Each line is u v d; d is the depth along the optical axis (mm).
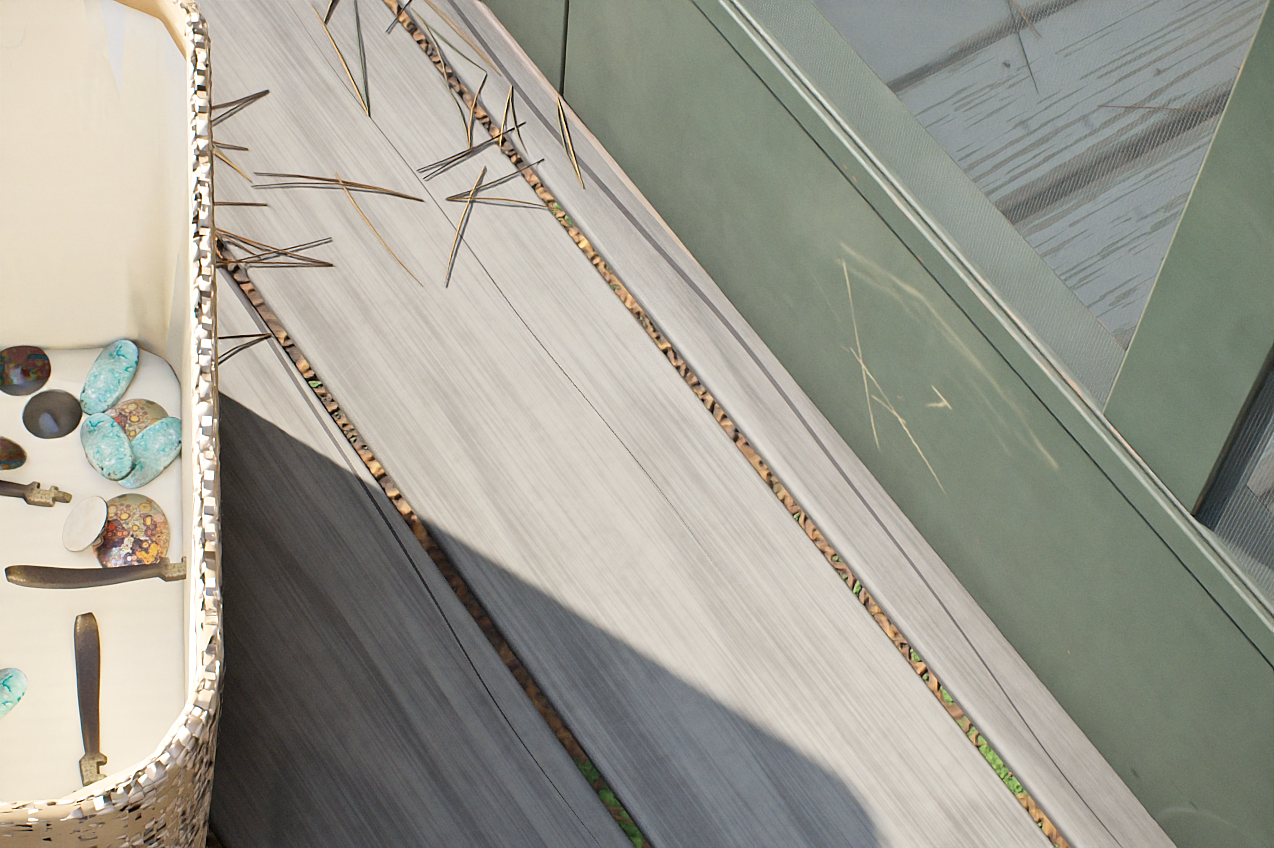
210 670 772
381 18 1205
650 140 1106
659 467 1081
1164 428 856
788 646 1039
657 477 1078
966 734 1024
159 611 1024
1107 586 938
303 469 1069
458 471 1074
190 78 896
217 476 810
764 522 1069
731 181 1055
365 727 1007
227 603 1033
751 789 1003
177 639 1018
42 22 951
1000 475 970
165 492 1054
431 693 1017
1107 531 920
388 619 1034
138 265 1049
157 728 996
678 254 1141
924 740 1019
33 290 1060
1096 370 898
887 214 943
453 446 1080
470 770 1000
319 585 1040
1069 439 913
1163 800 977
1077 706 1003
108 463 1045
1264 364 790
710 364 1110
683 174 1093
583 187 1157
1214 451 836
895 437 1033
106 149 1003
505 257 1135
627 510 1068
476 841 984
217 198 1143
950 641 1044
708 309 1126
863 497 1078
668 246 1143
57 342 1085
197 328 837
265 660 1021
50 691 1002
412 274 1126
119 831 767
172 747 757
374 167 1158
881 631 1045
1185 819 969
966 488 999
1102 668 971
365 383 1095
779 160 1009
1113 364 871
